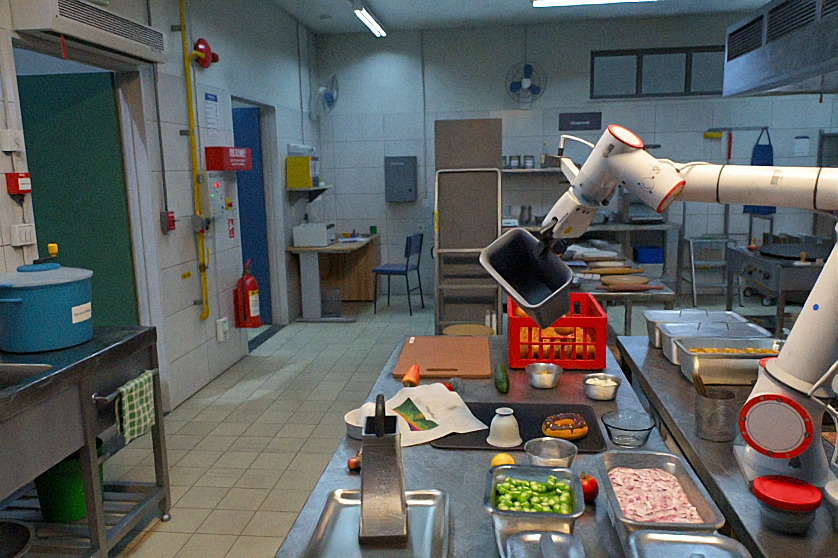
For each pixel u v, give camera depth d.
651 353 2.208
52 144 3.922
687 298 7.271
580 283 3.610
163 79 4.102
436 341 2.373
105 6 3.504
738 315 2.281
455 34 7.294
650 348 2.267
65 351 2.407
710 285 6.817
